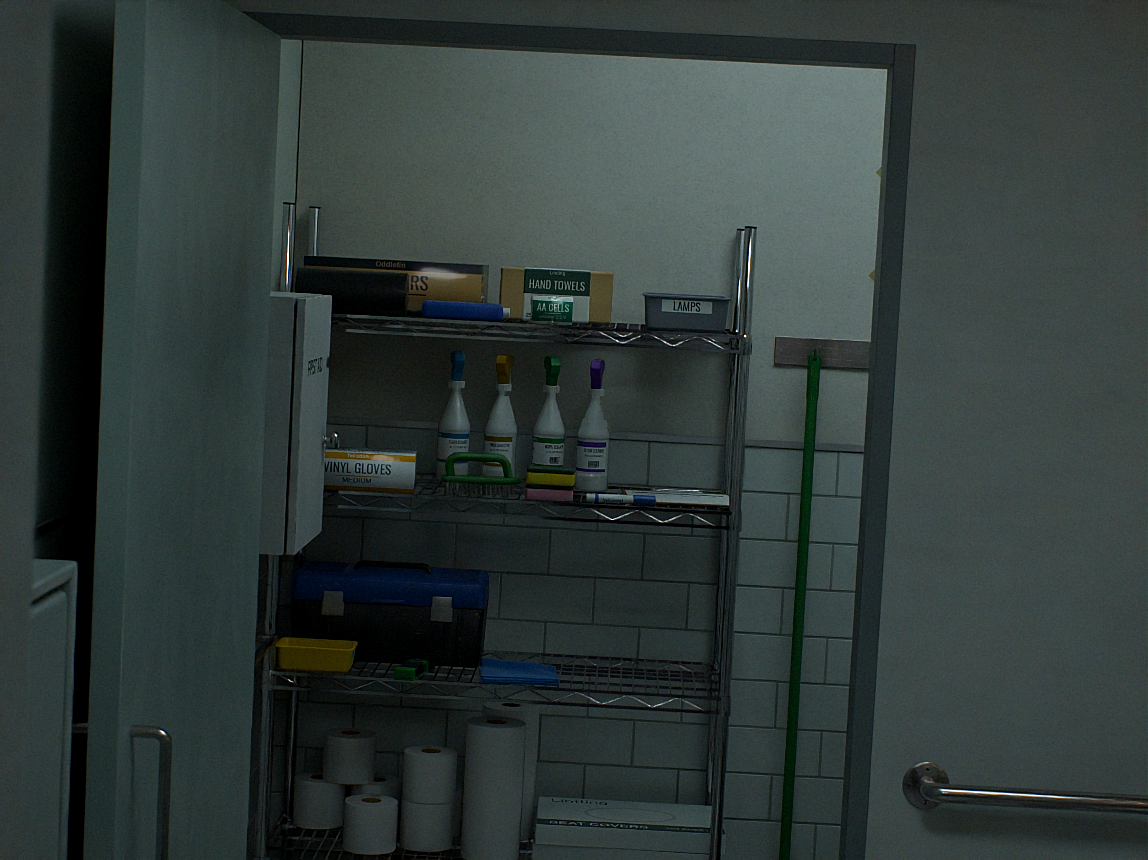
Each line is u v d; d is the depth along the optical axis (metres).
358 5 3.879
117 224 2.848
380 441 5.037
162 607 3.123
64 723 2.756
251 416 3.775
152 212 2.921
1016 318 3.881
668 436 5.012
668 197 4.983
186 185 3.130
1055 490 3.899
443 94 4.983
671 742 5.063
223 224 3.426
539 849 4.756
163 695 3.163
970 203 3.870
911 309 3.886
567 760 5.073
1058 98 3.854
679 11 3.863
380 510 5.047
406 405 5.032
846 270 4.982
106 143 3.217
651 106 4.970
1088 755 3.929
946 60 3.855
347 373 5.031
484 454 4.690
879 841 3.951
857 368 4.996
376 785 4.944
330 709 5.081
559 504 4.623
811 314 4.991
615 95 4.971
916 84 3.859
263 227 3.793
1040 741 3.930
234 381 3.595
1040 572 3.910
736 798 5.067
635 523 4.621
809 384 4.942
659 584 5.039
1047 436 3.893
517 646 5.059
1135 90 3.849
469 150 4.989
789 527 5.021
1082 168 3.860
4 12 1.068
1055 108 3.855
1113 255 3.869
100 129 3.177
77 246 3.083
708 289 4.994
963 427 3.897
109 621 2.883
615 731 5.065
